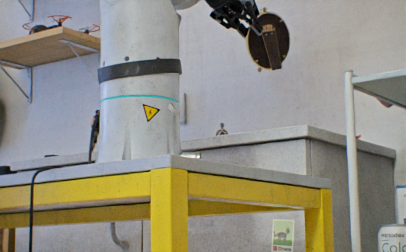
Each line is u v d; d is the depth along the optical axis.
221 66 2.094
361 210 1.611
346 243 1.536
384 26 1.838
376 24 1.851
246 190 1.048
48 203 1.054
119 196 0.975
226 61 2.087
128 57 1.190
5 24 2.636
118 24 1.205
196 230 1.563
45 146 2.442
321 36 1.932
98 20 2.385
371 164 1.679
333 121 1.881
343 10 1.906
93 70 2.368
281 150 1.476
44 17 2.528
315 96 1.918
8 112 2.565
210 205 1.330
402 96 1.540
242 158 1.524
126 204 1.451
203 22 2.150
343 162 1.567
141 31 1.196
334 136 1.525
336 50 1.902
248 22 1.861
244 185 1.045
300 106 1.938
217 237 1.532
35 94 2.502
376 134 1.812
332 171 1.523
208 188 0.983
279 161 1.475
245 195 1.044
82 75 2.392
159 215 0.928
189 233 1.572
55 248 1.781
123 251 1.665
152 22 1.203
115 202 1.424
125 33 1.197
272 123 1.978
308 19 1.960
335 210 1.514
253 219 1.490
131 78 1.183
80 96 2.384
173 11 1.236
